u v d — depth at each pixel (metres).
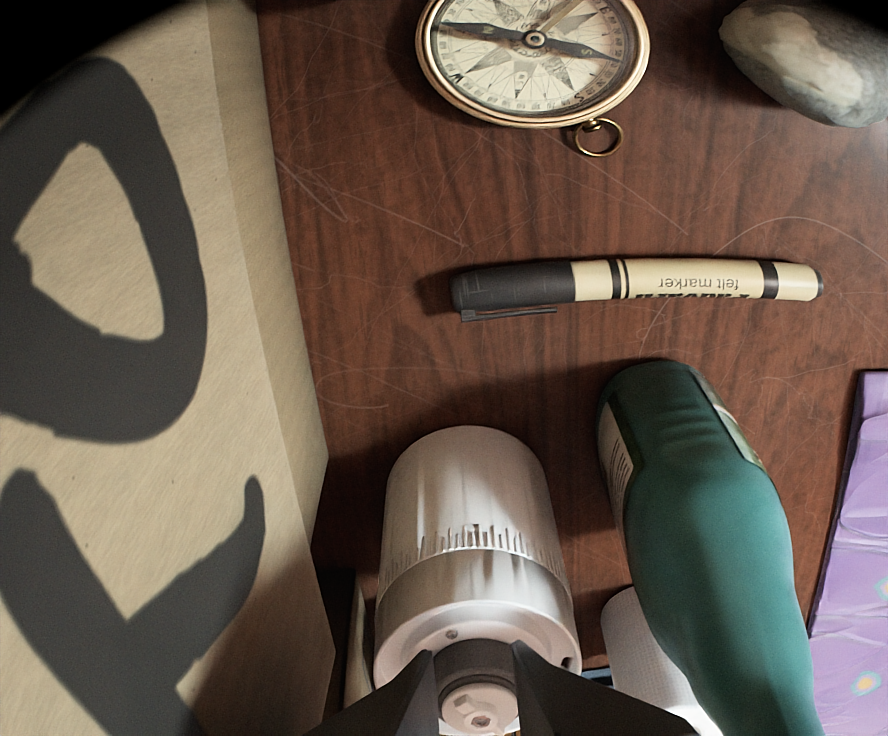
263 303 0.170
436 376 0.246
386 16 0.128
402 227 0.196
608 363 0.246
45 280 0.057
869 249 0.198
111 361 0.075
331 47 0.135
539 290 0.205
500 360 0.243
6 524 0.060
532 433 0.270
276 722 0.152
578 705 0.128
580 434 0.271
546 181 0.185
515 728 0.254
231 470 0.120
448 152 0.174
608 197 0.190
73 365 0.067
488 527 0.225
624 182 0.185
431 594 0.209
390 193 0.185
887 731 0.448
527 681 0.148
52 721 0.072
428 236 0.200
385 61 0.143
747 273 0.201
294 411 0.211
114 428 0.079
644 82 0.152
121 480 0.084
